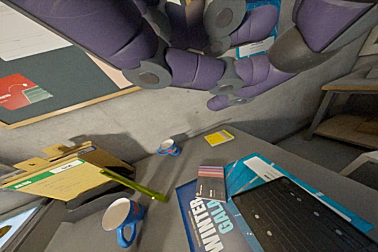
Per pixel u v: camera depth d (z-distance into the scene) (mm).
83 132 490
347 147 1049
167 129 647
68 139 483
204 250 262
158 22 53
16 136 413
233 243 259
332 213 224
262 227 233
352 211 252
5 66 315
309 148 1150
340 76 1061
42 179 356
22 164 325
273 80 51
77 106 420
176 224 324
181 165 532
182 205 366
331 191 293
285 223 230
